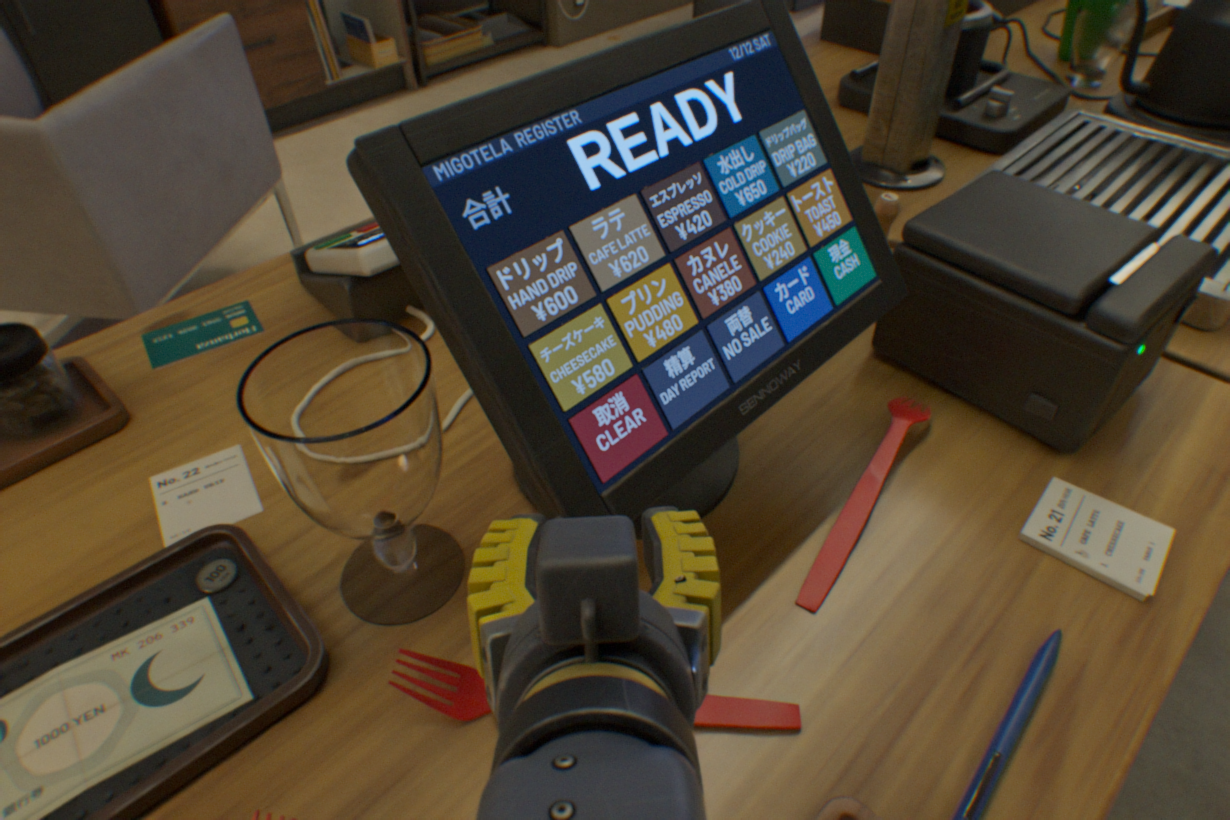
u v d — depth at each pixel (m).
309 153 2.966
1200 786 1.224
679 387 0.362
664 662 0.191
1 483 0.505
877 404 0.560
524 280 0.323
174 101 1.710
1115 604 0.436
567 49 3.793
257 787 0.368
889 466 0.495
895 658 0.414
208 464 0.524
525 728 0.162
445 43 3.430
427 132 0.304
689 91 0.384
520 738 0.161
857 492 0.484
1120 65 1.057
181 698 0.392
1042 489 0.499
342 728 0.389
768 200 0.408
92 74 2.561
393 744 0.383
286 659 0.411
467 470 0.517
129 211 1.606
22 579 0.457
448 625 0.432
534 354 0.322
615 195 0.354
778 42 0.423
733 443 0.524
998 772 0.361
